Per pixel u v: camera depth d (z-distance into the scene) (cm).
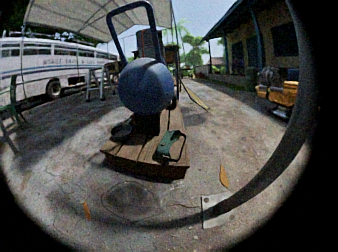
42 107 153.5
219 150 37.1
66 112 114.7
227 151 34.1
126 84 31.2
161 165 25.4
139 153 31.8
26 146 24.4
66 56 280.8
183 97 152.7
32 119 75.1
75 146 46.4
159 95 30.1
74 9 123.6
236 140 38.7
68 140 51.1
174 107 75.6
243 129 45.1
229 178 19.6
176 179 28.0
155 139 39.0
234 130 48.2
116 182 27.3
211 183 21.3
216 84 279.6
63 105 161.4
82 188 20.1
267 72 50.0
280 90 32.5
